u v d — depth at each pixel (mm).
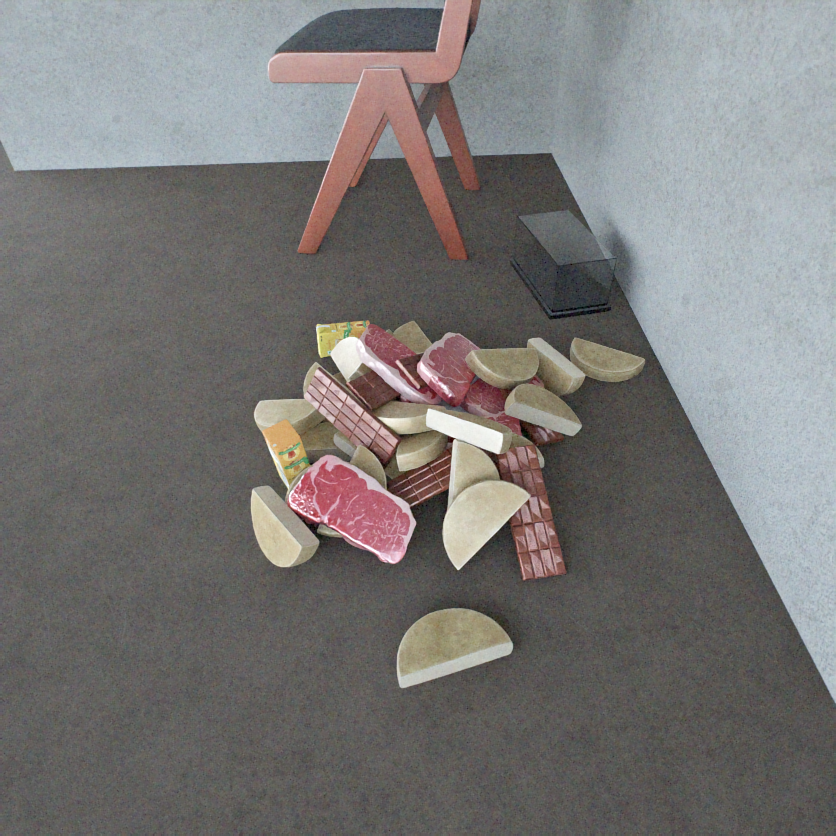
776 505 774
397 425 886
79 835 599
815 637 702
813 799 603
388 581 807
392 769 635
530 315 1289
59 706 696
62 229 1700
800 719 660
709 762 631
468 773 630
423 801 612
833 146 651
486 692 692
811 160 688
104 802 620
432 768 635
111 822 607
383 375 964
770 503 788
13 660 739
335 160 1366
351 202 1782
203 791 625
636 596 779
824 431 677
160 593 804
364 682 706
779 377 761
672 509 884
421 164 1344
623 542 842
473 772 631
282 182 1921
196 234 1648
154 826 603
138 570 832
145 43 1831
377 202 1776
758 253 801
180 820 606
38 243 1636
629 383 1106
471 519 798
